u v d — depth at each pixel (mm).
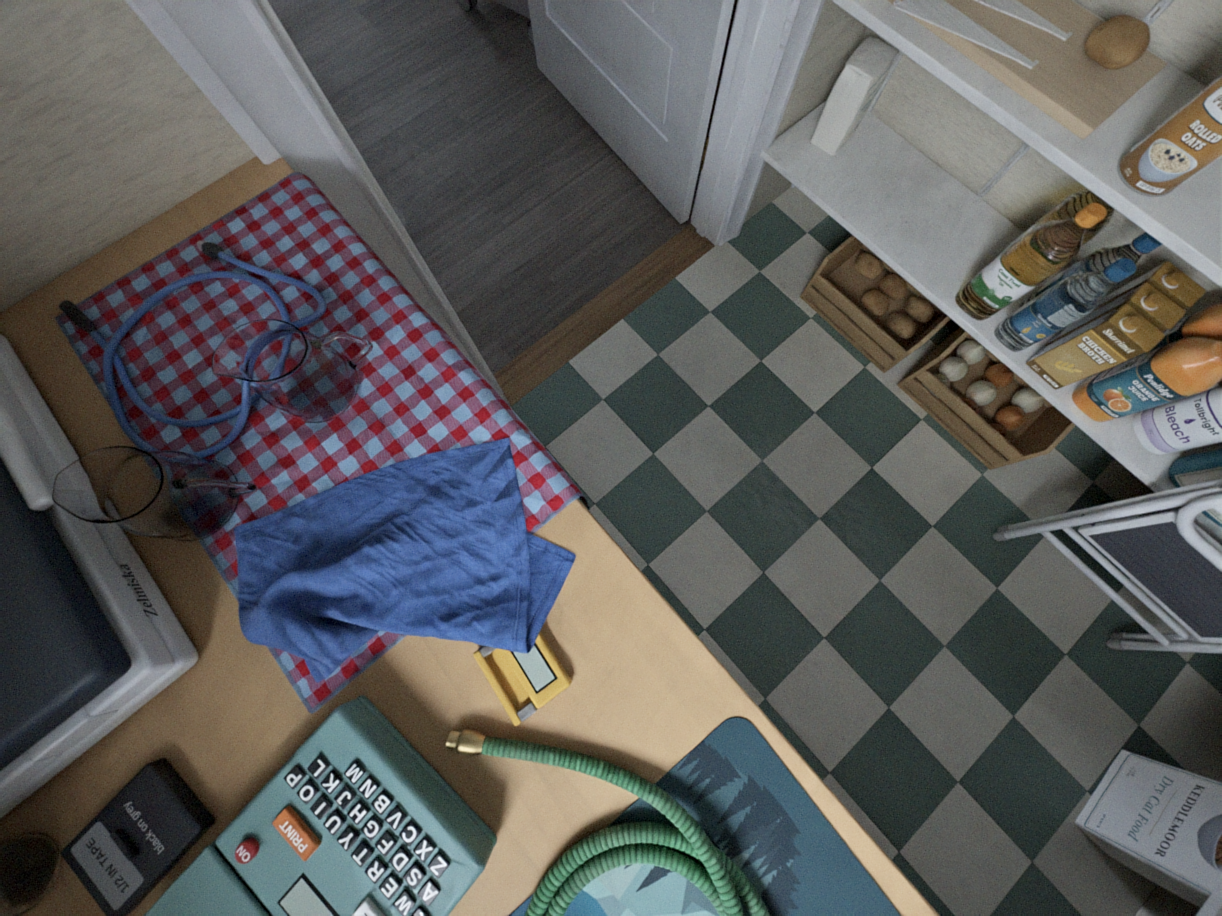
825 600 1253
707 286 1488
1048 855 1109
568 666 365
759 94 1049
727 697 359
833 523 1303
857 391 1400
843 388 1403
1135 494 1323
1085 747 1166
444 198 1572
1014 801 1137
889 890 329
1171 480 992
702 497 1322
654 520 1306
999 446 1260
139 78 391
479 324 1456
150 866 319
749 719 355
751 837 335
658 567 1274
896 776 1151
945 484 1330
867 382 1407
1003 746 1166
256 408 416
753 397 1396
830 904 326
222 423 413
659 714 356
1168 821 987
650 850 324
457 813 320
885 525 1302
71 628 291
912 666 1212
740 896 319
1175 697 1194
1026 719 1181
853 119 1104
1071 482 1332
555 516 394
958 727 1177
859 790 1143
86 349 431
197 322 437
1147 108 787
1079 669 1210
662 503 1318
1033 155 1050
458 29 1761
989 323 1088
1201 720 1180
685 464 1345
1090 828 1090
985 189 1166
